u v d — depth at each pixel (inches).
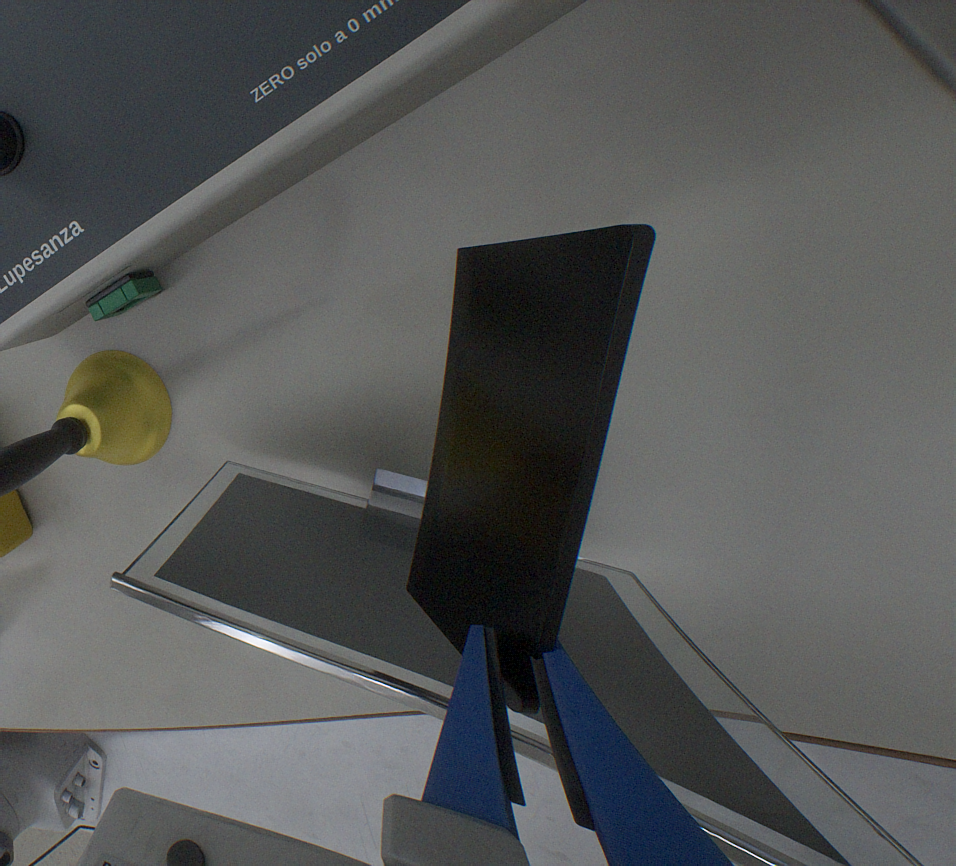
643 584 7.56
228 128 7.60
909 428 6.17
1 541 14.01
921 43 5.63
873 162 5.90
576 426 3.57
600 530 7.71
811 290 6.22
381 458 9.60
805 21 5.93
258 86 7.16
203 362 11.36
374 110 6.98
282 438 10.69
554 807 15.17
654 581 7.49
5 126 9.06
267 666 11.89
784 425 6.54
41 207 9.67
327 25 6.42
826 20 5.88
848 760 12.00
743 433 6.71
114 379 11.93
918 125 5.76
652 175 6.62
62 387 13.61
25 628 16.42
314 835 20.40
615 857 2.72
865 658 6.74
